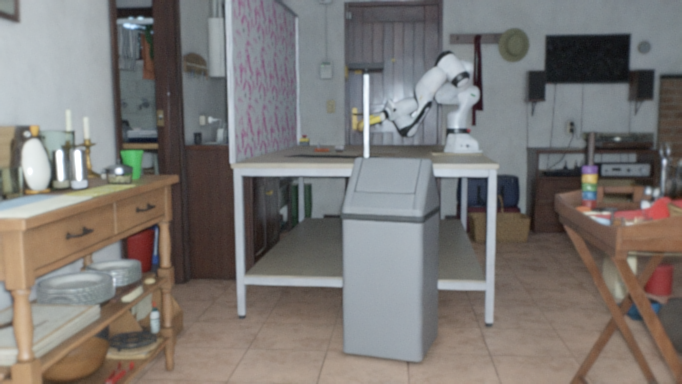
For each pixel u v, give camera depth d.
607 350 2.813
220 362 2.706
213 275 4.055
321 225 4.659
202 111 4.327
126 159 2.412
